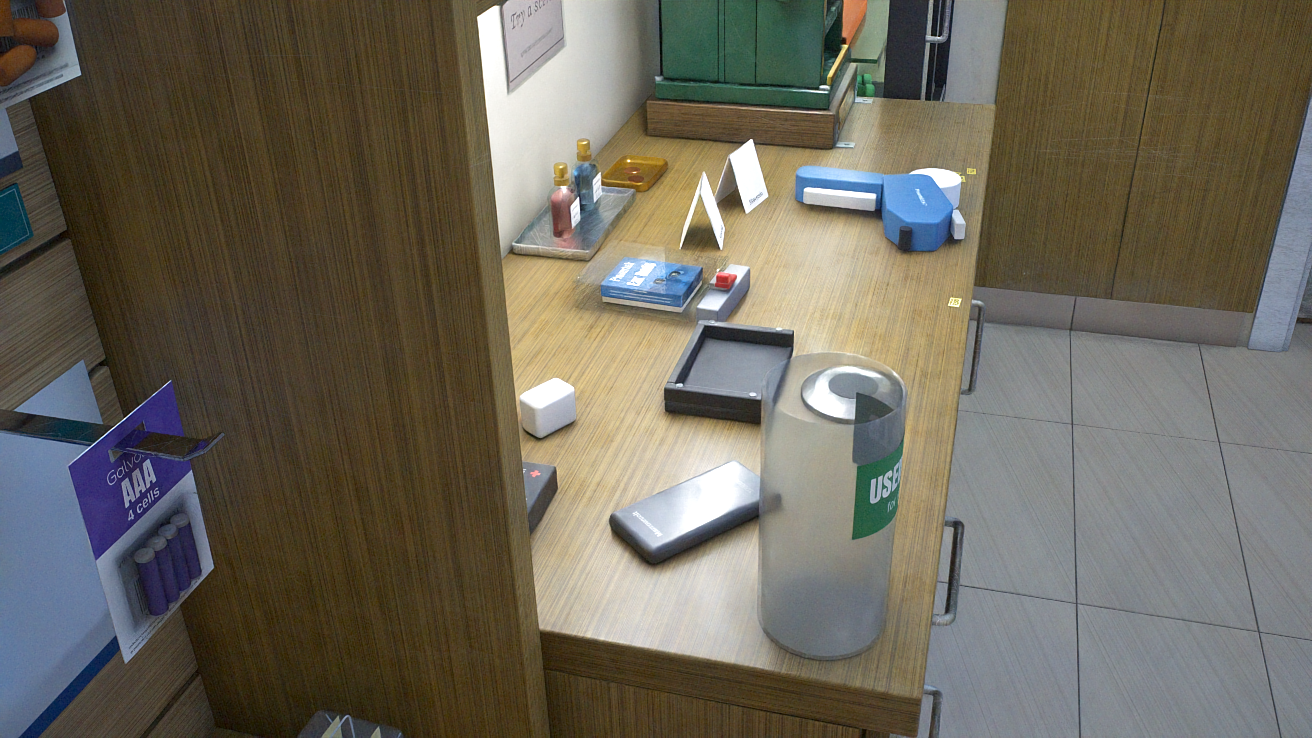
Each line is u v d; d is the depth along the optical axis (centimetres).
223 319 75.8
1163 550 234.2
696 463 107.2
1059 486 253.0
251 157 69.1
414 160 66.2
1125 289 301.0
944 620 102.3
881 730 84.9
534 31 145.6
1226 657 209.1
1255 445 264.2
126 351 79.5
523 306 134.2
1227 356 297.4
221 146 69.3
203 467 83.0
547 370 122.0
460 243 68.1
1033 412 277.7
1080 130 284.6
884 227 148.6
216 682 94.8
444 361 72.7
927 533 97.9
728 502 99.5
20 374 73.1
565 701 92.4
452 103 63.9
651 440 110.6
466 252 68.3
